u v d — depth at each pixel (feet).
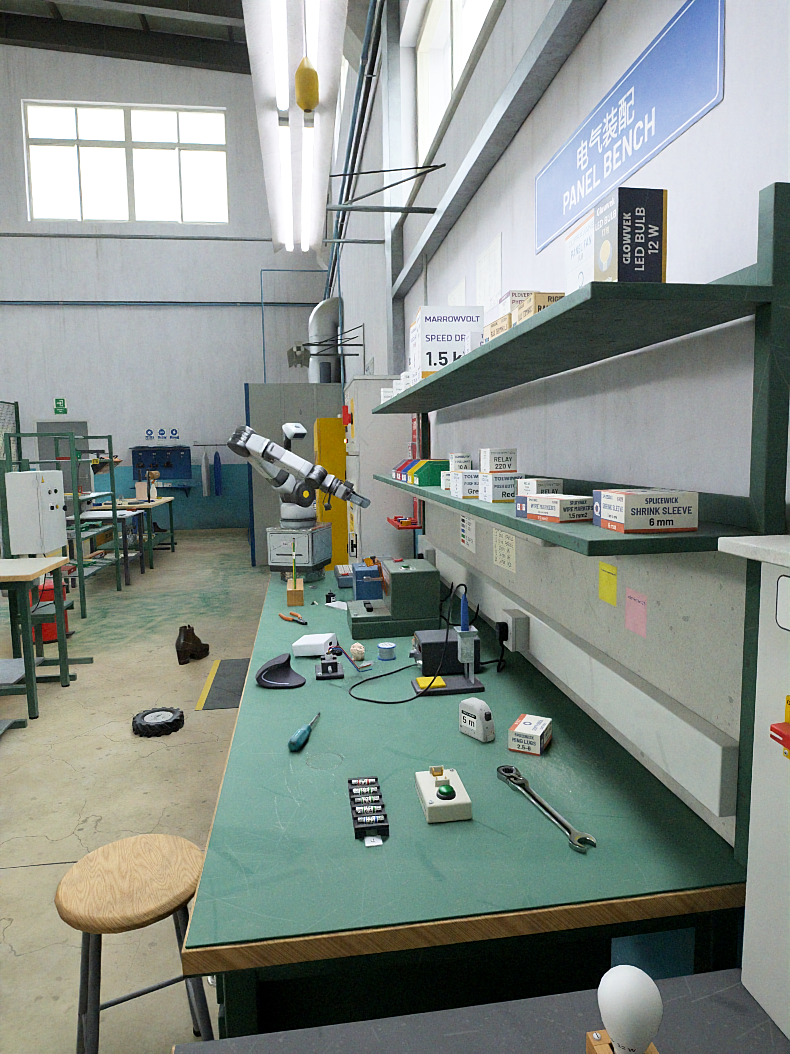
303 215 8.298
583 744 4.119
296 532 9.203
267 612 7.685
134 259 38.907
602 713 4.042
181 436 40.297
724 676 3.026
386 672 5.533
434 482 6.585
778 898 2.235
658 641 3.590
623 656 3.994
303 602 7.997
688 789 3.138
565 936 2.811
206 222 39.604
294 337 40.633
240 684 13.312
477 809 3.398
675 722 3.236
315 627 6.992
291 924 2.586
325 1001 2.833
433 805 3.267
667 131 3.670
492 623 6.781
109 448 22.203
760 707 2.304
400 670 5.577
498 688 5.115
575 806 3.406
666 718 3.317
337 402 27.005
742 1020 2.287
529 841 3.109
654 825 3.217
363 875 2.882
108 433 39.691
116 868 4.535
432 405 8.432
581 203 4.807
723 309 2.730
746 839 2.849
